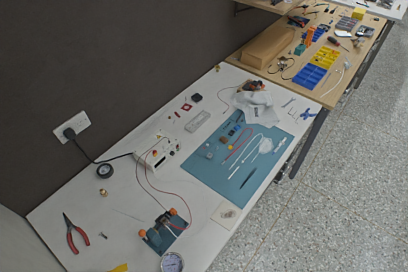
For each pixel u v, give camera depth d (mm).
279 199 1656
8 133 652
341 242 1461
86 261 726
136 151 918
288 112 1124
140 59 916
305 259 1405
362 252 1419
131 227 796
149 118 1112
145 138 1038
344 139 1982
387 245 1439
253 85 1160
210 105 1161
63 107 754
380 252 1415
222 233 782
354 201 1632
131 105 1001
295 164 1615
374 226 1518
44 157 784
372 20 1750
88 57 740
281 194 1680
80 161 922
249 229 1529
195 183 897
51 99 709
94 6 674
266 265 1391
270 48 1344
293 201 1644
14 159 701
